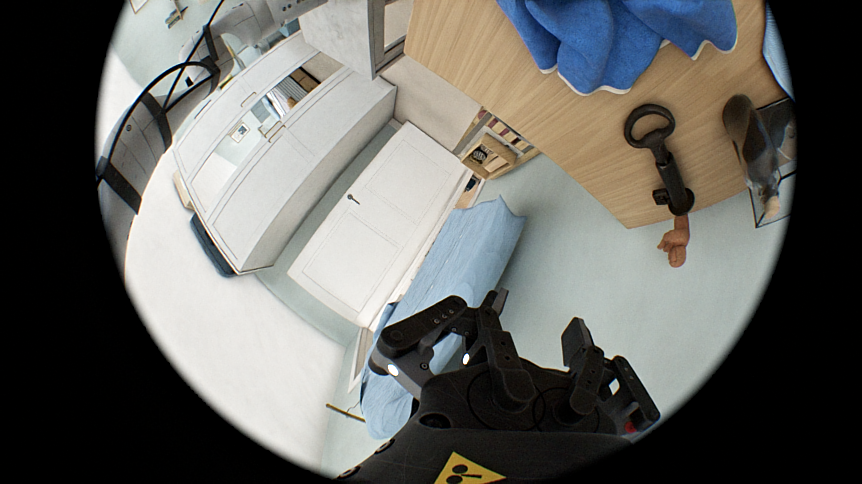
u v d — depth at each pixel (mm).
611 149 169
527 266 426
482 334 68
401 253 1642
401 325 60
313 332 1071
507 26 146
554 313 259
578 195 427
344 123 1515
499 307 95
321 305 1296
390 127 2289
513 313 342
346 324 1289
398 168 1953
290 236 1420
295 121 1378
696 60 64
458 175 2141
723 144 69
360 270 1460
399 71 1666
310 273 1286
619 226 264
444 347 245
